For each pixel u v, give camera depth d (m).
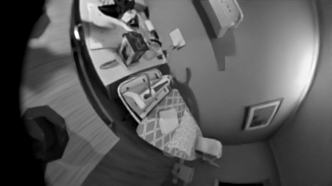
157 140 0.267
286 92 0.300
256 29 0.211
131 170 0.404
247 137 0.851
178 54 0.471
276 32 0.153
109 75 0.152
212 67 0.459
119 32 0.160
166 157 1.002
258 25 0.191
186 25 0.331
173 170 0.923
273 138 0.664
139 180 0.392
